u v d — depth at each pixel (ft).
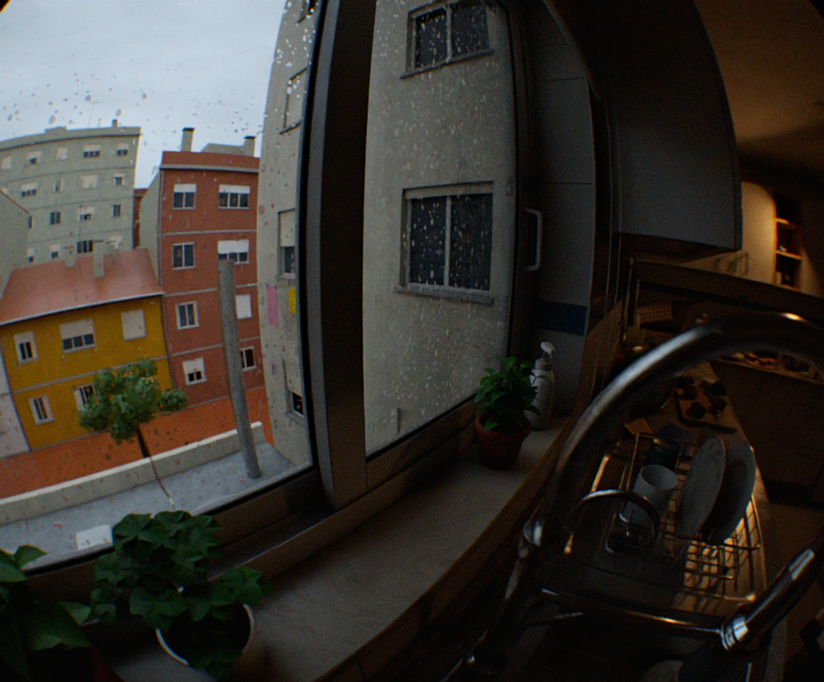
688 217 1.584
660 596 1.017
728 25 1.224
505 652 0.704
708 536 1.180
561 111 1.827
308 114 0.891
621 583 1.195
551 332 2.226
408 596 0.895
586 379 2.483
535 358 2.334
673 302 6.605
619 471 2.229
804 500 3.075
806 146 2.236
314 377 1.046
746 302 5.558
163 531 0.447
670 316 6.655
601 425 0.443
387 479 1.355
